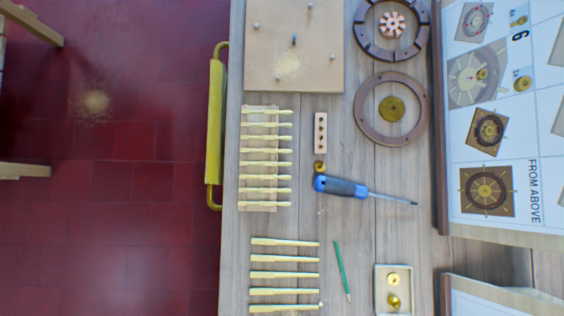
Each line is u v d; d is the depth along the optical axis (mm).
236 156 552
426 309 524
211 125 617
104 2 1433
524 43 430
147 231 1324
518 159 428
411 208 542
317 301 526
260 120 555
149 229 1325
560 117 388
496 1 468
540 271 530
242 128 553
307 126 558
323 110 561
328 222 540
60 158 1357
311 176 548
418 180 547
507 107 445
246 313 524
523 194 419
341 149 553
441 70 541
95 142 1365
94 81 1394
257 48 560
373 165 550
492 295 448
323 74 555
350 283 529
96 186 1344
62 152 1360
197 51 1408
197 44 1411
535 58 417
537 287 528
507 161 440
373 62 572
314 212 541
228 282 529
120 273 1306
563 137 383
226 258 533
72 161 1356
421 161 551
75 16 1426
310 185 546
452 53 530
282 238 537
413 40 574
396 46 573
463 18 516
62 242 1320
